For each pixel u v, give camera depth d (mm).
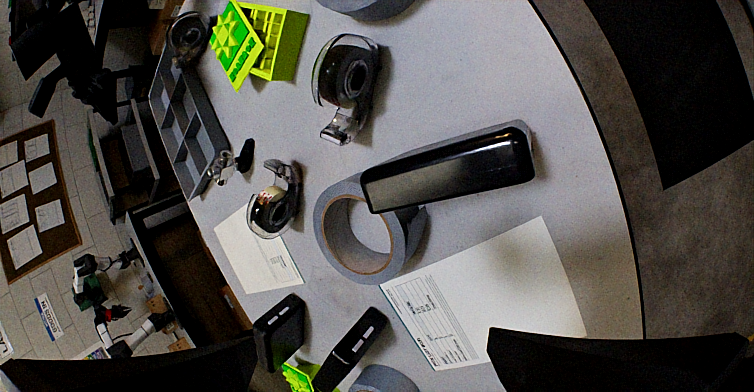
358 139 305
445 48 229
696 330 694
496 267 273
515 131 148
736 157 465
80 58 215
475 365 327
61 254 1182
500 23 198
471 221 273
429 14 224
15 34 492
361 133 301
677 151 638
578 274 231
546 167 220
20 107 978
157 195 1934
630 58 644
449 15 216
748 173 433
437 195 181
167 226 1863
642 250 814
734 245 530
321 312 443
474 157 162
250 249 487
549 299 253
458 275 298
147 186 1780
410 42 242
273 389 3062
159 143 2052
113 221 1456
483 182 164
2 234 786
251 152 396
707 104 504
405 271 332
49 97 194
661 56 568
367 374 404
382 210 206
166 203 1495
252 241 474
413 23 234
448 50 228
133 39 1593
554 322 256
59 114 1314
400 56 252
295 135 348
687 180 640
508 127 156
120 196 1679
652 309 828
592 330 236
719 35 362
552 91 197
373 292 370
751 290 464
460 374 345
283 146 364
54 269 1116
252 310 575
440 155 173
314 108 320
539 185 229
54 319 1009
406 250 266
